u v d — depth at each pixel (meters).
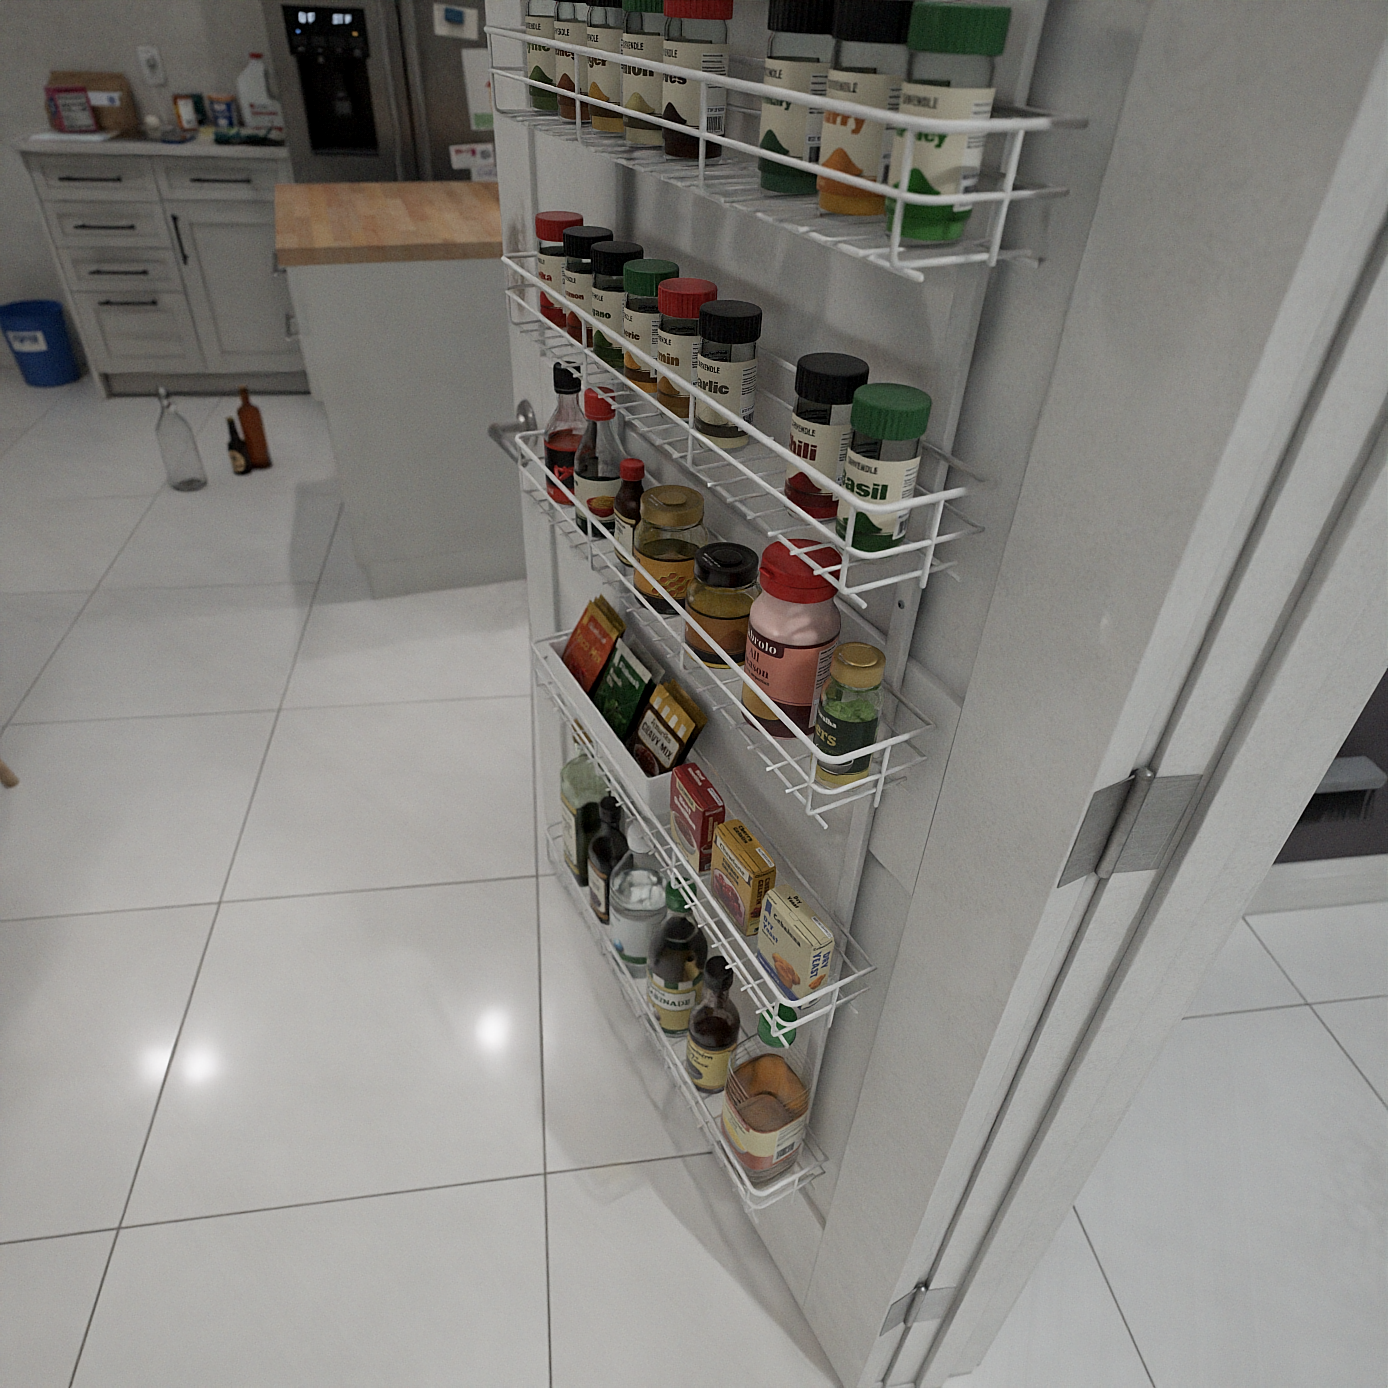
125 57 3.504
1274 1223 1.452
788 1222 1.274
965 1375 1.278
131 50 3.495
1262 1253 1.417
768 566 0.699
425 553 2.702
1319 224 0.404
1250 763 0.603
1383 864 1.902
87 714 2.282
